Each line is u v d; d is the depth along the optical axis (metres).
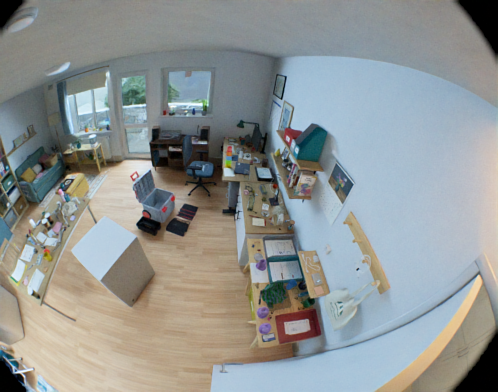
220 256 2.473
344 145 1.192
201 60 2.803
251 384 0.333
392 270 0.672
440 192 0.443
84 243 1.358
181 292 1.970
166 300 1.846
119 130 3.601
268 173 2.884
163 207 2.675
